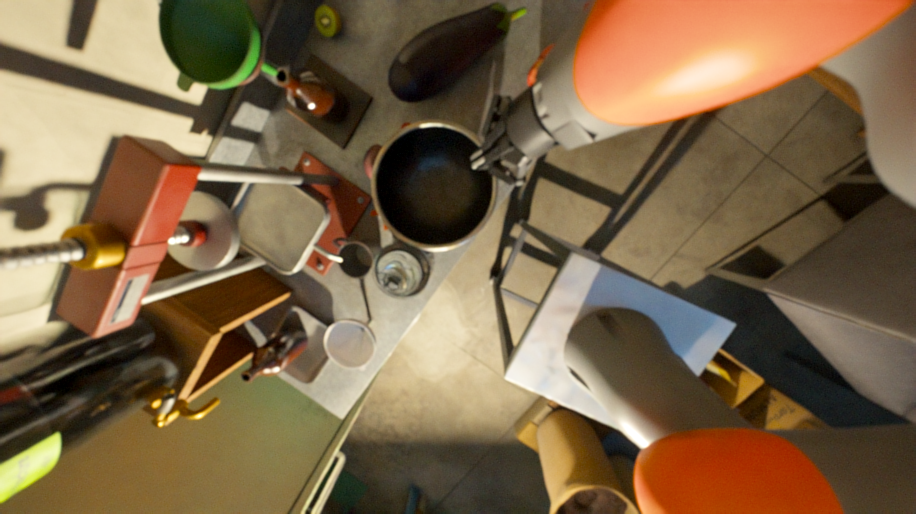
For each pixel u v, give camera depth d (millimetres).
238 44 393
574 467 1213
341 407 802
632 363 516
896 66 164
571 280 655
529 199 1463
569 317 672
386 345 750
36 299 499
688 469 306
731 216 1382
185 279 437
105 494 600
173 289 419
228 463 759
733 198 1367
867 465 229
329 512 2006
